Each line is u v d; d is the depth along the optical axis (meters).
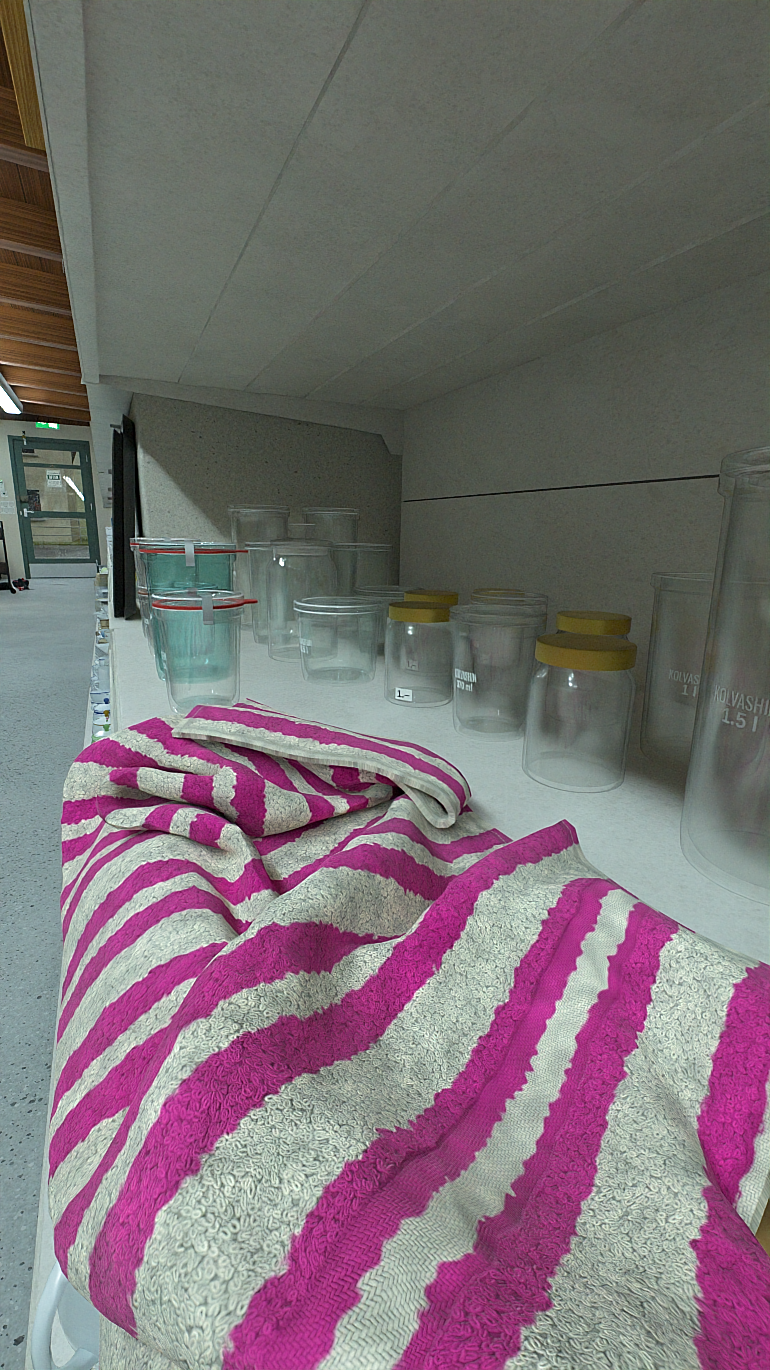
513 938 0.217
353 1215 0.113
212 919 0.231
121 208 0.447
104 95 0.328
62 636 4.492
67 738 2.335
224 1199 0.116
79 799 0.378
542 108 0.325
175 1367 0.120
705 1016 0.190
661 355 0.630
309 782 0.370
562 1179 0.144
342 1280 0.103
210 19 0.277
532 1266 0.114
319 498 1.153
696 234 0.465
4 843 1.552
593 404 0.723
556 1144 0.156
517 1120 0.163
